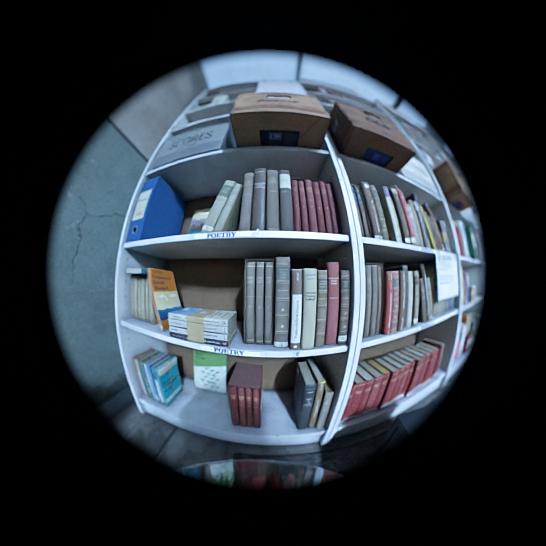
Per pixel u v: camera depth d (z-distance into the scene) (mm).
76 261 197
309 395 295
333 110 287
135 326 311
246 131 299
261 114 239
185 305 585
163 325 336
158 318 334
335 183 356
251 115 242
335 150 343
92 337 228
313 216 359
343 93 475
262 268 352
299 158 396
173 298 435
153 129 372
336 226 358
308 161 405
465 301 267
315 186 376
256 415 301
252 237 326
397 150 241
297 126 274
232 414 310
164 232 480
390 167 329
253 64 400
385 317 304
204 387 478
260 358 549
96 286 283
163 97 292
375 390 283
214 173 471
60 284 134
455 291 271
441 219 358
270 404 421
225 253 499
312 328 303
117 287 321
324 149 379
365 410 273
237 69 441
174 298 441
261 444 260
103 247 313
